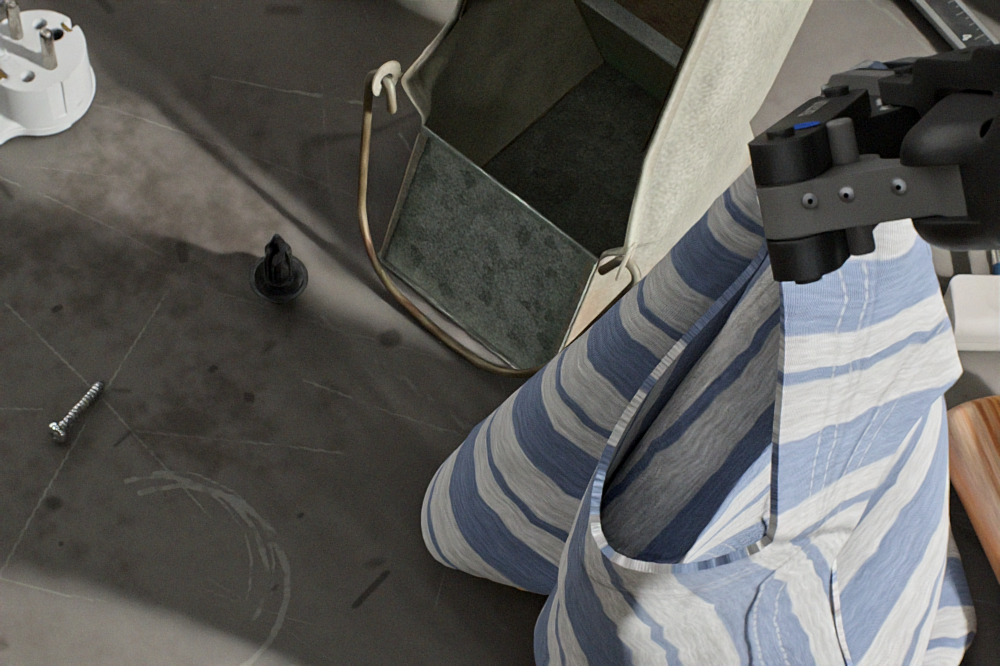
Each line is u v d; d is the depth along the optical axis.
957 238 0.338
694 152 0.633
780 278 0.358
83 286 0.706
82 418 0.679
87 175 0.730
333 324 0.704
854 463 0.494
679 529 0.533
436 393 0.693
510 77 0.727
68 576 0.650
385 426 0.685
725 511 0.541
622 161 0.746
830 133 0.361
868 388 0.478
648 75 0.736
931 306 0.483
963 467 0.667
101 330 0.697
